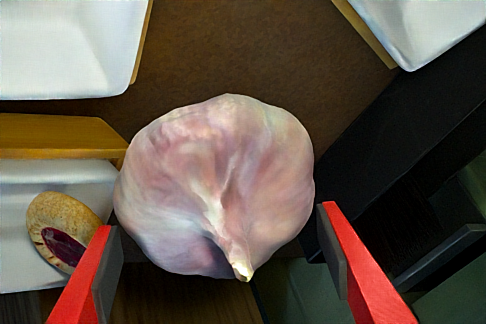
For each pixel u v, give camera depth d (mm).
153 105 329
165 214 148
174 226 150
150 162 147
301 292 1091
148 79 311
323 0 307
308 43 330
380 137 385
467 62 337
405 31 291
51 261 326
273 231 154
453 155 397
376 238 406
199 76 322
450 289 421
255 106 156
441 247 404
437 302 429
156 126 153
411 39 295
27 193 319
